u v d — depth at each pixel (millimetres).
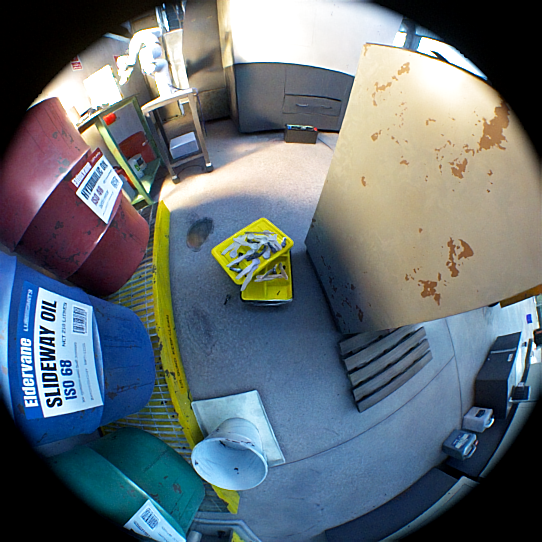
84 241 380
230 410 606
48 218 203
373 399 569
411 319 298
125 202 582
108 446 211
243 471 369
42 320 136
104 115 330
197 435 482
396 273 325
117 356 364
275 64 724
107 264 530
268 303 676
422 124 124
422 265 246
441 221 178
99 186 378
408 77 78
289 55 624
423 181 183
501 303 585
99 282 540
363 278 463
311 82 940
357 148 296
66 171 202
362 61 116
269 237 732
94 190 353
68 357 182
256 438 456
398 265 313
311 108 1257
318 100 1158
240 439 390
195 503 207
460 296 167
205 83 1200
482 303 123
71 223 300
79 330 248
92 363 253
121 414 321
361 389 594
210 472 323
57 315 186
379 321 424
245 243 719
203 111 1557
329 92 1057
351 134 287
